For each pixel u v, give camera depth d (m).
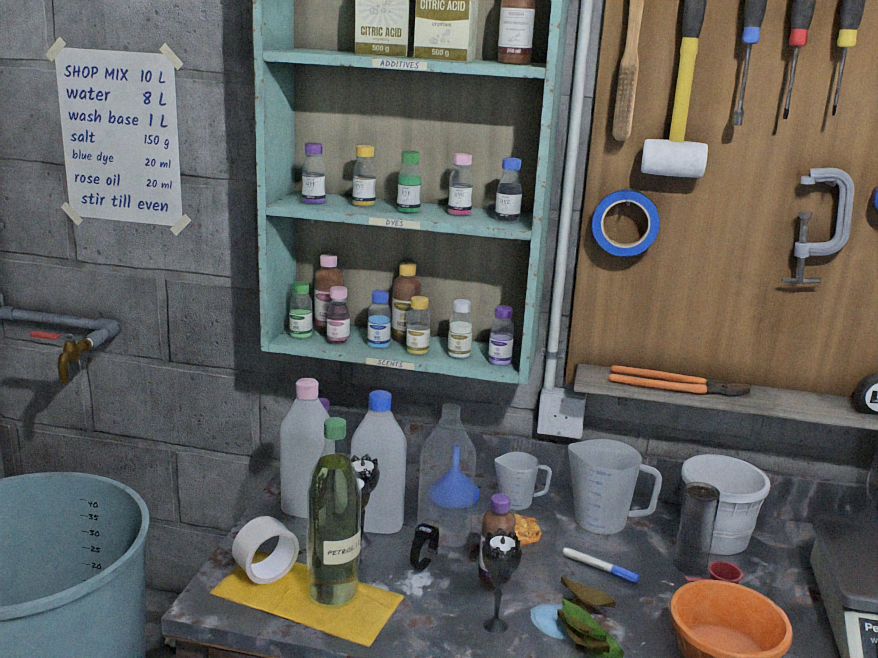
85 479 1.785
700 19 1.354
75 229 1.788
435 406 1.745
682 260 1.524
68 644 1.478
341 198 1.606
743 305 1.527
